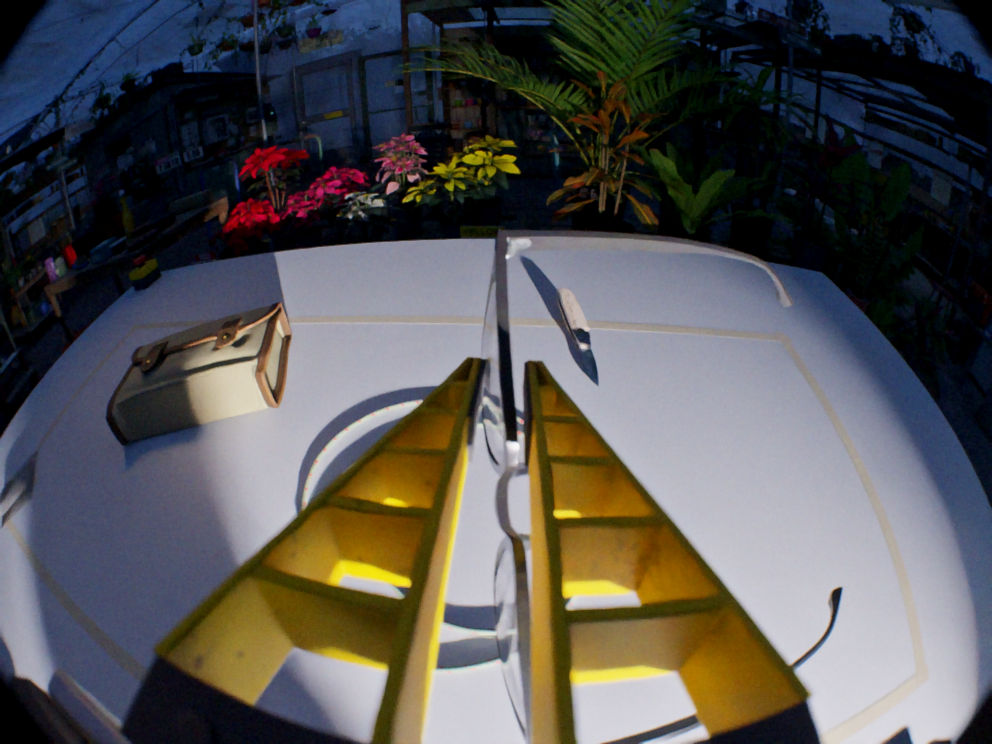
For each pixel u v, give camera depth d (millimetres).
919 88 1499
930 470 264
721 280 617
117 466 308
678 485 311
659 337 481
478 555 272
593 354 447
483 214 1388
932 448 288
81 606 162
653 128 3937
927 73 988
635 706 176
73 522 232
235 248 1163
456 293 574
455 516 65
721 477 313
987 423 1017
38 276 2125
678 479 316
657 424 368
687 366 435
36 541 186
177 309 606
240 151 4531
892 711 89
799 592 214
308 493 311
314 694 179
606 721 170
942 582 155
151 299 667
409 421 74
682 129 3887
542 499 54
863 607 182
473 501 309
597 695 186
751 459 325
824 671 154
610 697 183
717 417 370
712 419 368
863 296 980
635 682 189
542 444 68
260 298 602
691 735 150
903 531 221
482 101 5264
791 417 362
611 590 54
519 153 4356
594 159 1334
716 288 592
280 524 284
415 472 65
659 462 332
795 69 4038
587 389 409
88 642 137
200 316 572
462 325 507
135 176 1106
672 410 381
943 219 2871
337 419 381
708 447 341
